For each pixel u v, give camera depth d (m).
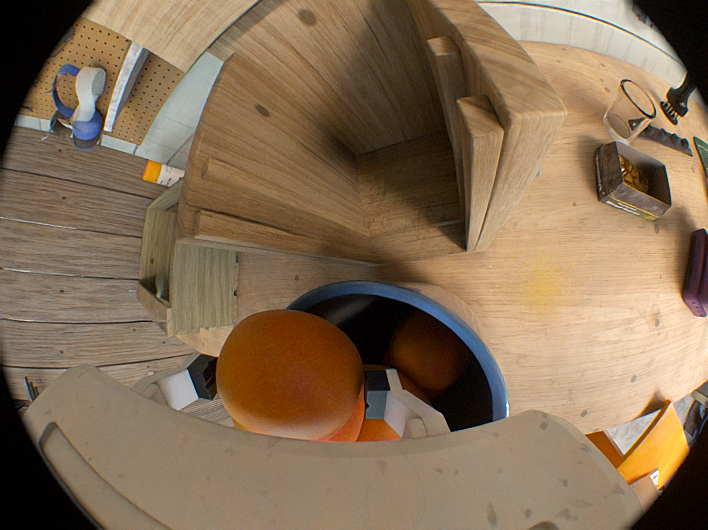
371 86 0.161
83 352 0.272
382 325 0.259
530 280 0.203
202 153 0.089
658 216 0.099
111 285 0.412
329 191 0.204
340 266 0.305
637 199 0.111
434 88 0.162
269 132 0.136
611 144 0.120
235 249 0.118
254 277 0.383
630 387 0.114
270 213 0.134
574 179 0.179
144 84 0.207
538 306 0.197
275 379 0.071
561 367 0.175
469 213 0.093
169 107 0.329
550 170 0.194
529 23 0.149
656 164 0.086
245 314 0.390
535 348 0.193
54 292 0.200
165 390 0.062
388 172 0.255
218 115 0.096
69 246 0.261
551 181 0.194
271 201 0.132
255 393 0.067
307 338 0.087
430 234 0.244
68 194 0.235
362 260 0.232
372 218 0.260
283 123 0.150
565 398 0.164
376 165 0.262
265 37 0.094
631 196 0.115
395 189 0.250
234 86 0.103
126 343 0.436
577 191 0.178
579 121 0.168
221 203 0.101
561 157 0.186
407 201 0.243
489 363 0.082
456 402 0.190
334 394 0.077
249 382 0.069
